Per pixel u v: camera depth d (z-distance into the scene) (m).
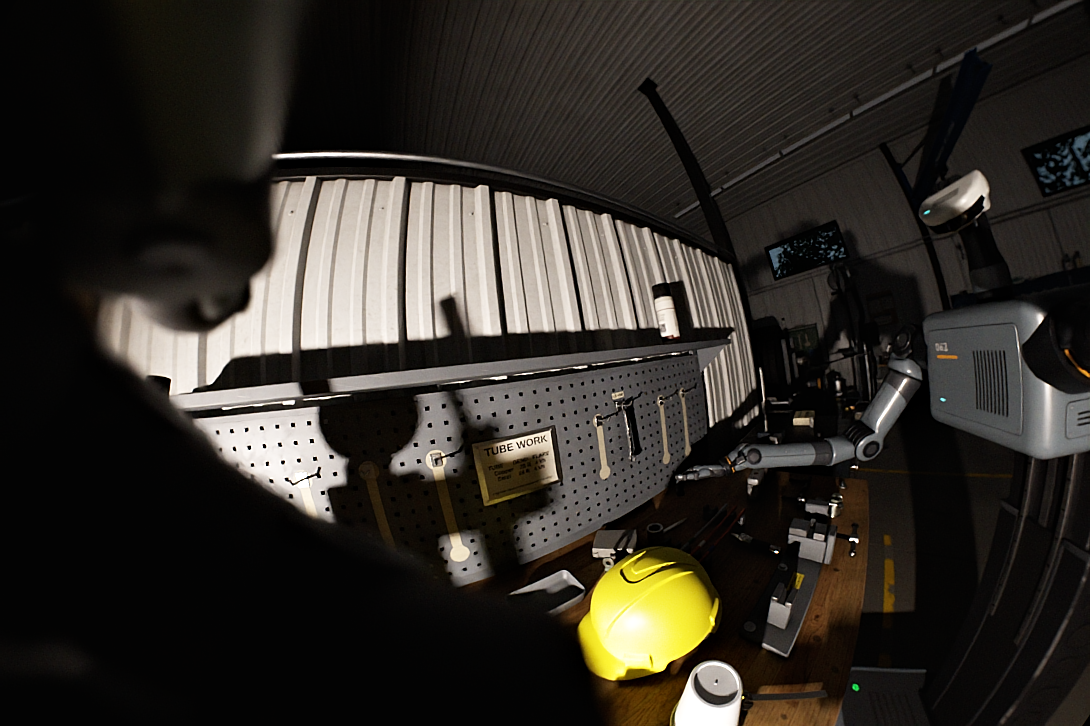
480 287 0.660
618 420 0.751
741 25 0.977
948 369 0.177
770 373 1.522
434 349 0.578
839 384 2.153
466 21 1.061
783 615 0.210
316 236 0.453
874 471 1.205
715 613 0.256
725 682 0.123
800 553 0.325
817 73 1.152
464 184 0.658
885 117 1.223
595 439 0.700
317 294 0.451
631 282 0.962
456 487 0.504
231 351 0.329
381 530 0.407
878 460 1.292
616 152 2.914
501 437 0.573
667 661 0.218
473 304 0.646
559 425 0.651
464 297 0.631
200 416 0.266
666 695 0.178
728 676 0.128
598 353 0.529
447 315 0.609
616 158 3.035
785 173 2.958
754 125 2.144
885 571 0.503
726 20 0.973
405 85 1.485
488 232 0.670
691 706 0.117
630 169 3.278
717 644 0.234
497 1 0.943
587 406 0.702
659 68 1.606
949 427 0.997
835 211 2.737
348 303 0.490
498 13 1.041
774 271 4.109
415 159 0.557
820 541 0.295
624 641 0.248
